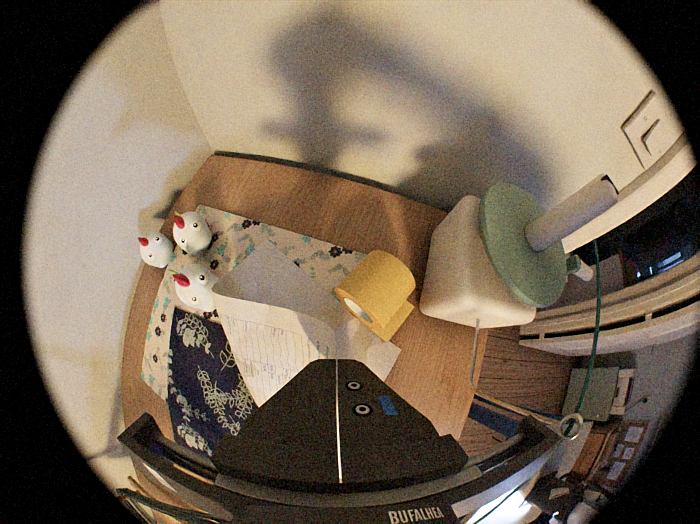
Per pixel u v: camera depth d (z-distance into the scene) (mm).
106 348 107
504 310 144
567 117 96
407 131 209
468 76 119
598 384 658
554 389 1024
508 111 134
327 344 120
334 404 67
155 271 197
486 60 95
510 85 107
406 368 210
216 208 244
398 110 184
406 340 221
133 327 159
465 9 53
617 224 141
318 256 237
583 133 97
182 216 177
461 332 231
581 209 73
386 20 86
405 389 201
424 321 231
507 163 194
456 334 230
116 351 131
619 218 127
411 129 204
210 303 167
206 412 148
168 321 178
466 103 148
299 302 215
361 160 276
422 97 160
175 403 139
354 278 180
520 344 1123
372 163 276
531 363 1098
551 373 1077
